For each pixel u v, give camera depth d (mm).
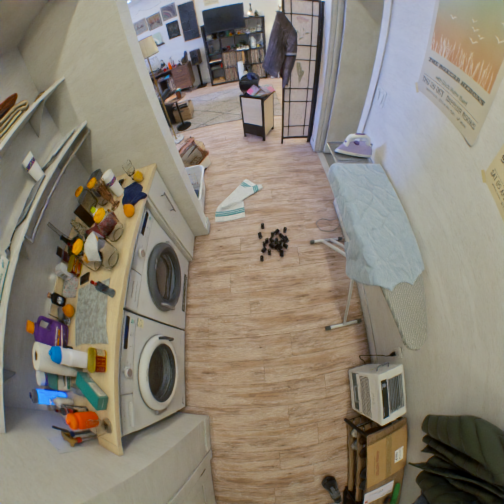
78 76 473
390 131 854
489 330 260
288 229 1867
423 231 725
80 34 287
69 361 456
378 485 485
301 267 1684
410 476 400
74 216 910
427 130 560
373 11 755
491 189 258
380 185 914
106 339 631
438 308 611
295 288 1606
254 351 1410
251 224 1929
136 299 899
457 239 490
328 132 2066
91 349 538
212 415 1198
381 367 953
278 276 1668
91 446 356
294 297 1573
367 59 1221
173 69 3283
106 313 687
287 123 2236
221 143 2619
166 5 2089
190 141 2149
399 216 815
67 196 833
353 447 882
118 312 691
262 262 1739
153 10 2090
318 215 1912
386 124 873
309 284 1609
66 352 457
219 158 2456
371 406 832
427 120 538
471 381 290
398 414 680
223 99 3390
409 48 438
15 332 316
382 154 992
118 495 199
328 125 2011
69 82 464
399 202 847
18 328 346
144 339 914
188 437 826
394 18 403
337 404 1151
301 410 1171
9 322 286
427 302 699
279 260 1733
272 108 2371
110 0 238
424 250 726
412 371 751
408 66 513
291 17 1137
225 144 2595
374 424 844
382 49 628
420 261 692
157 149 1042
